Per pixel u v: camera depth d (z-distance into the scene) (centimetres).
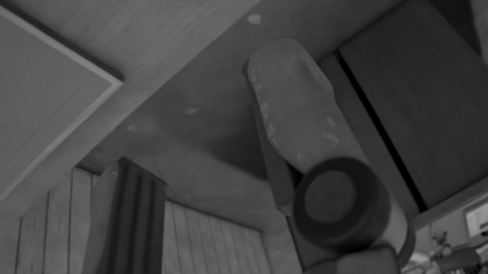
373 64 150.1
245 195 254.8
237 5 36.1
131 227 8.0
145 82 41.1
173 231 224.4
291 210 5.1
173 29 36.6
